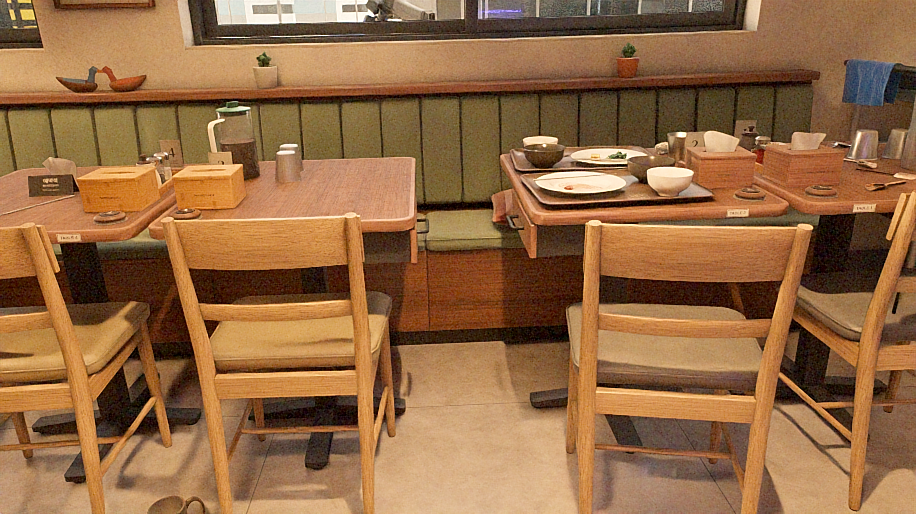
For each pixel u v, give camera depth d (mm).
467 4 2611
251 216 1561
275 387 1504
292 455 1894
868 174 1784
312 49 2513
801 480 1750
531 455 1866
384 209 1590
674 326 1302
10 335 1625
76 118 2449
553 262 2359
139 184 1621
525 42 2540
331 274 2336
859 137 1944
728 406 1371
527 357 2389
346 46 2515
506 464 1832
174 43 2485
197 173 1624
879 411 2034
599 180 1744
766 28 2565
